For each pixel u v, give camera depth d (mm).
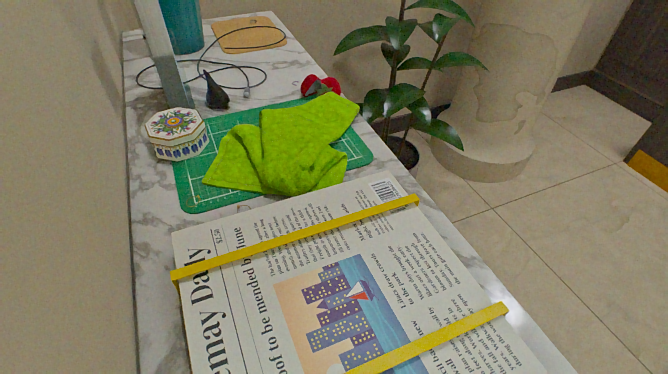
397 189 470
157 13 520
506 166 1594
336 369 314
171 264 427
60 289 253
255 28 912
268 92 702
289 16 1292
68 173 327
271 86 719
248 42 853
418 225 429
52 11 414
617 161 1793
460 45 1706
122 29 964
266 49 836
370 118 1182
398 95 1126
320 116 618
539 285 1294
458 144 1247
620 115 2088
